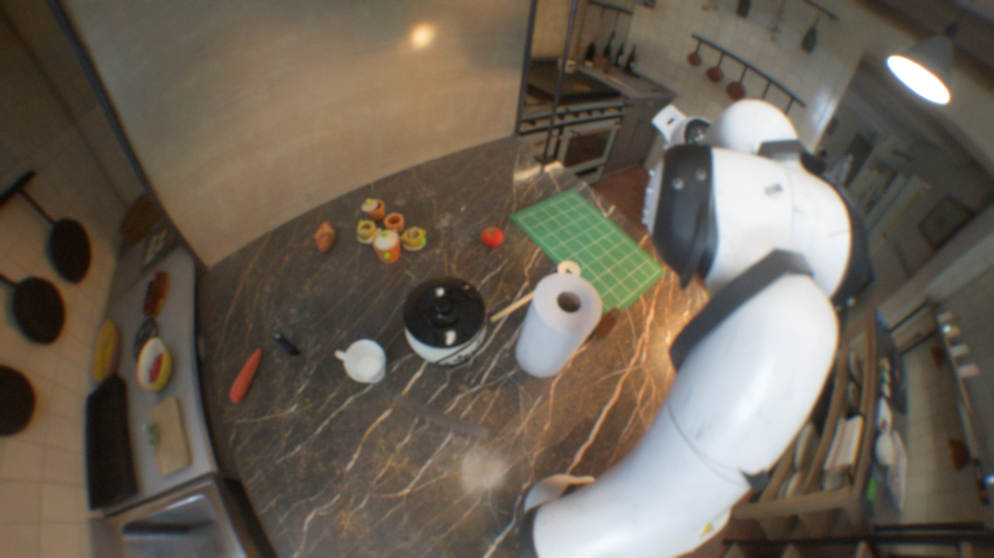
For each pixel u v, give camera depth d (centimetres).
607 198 242.0
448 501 51.0
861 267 9.9
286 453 51.3
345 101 74.8
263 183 75.0
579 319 50.9
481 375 67.5
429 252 86.5
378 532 45.0
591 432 61.0
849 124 297.1
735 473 11.7
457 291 63.9
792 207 12.9
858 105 203.4
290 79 58.3
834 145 373.5
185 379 49.7
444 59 82.9
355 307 74.6
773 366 10.3
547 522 22.5
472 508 50.5
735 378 12.2
